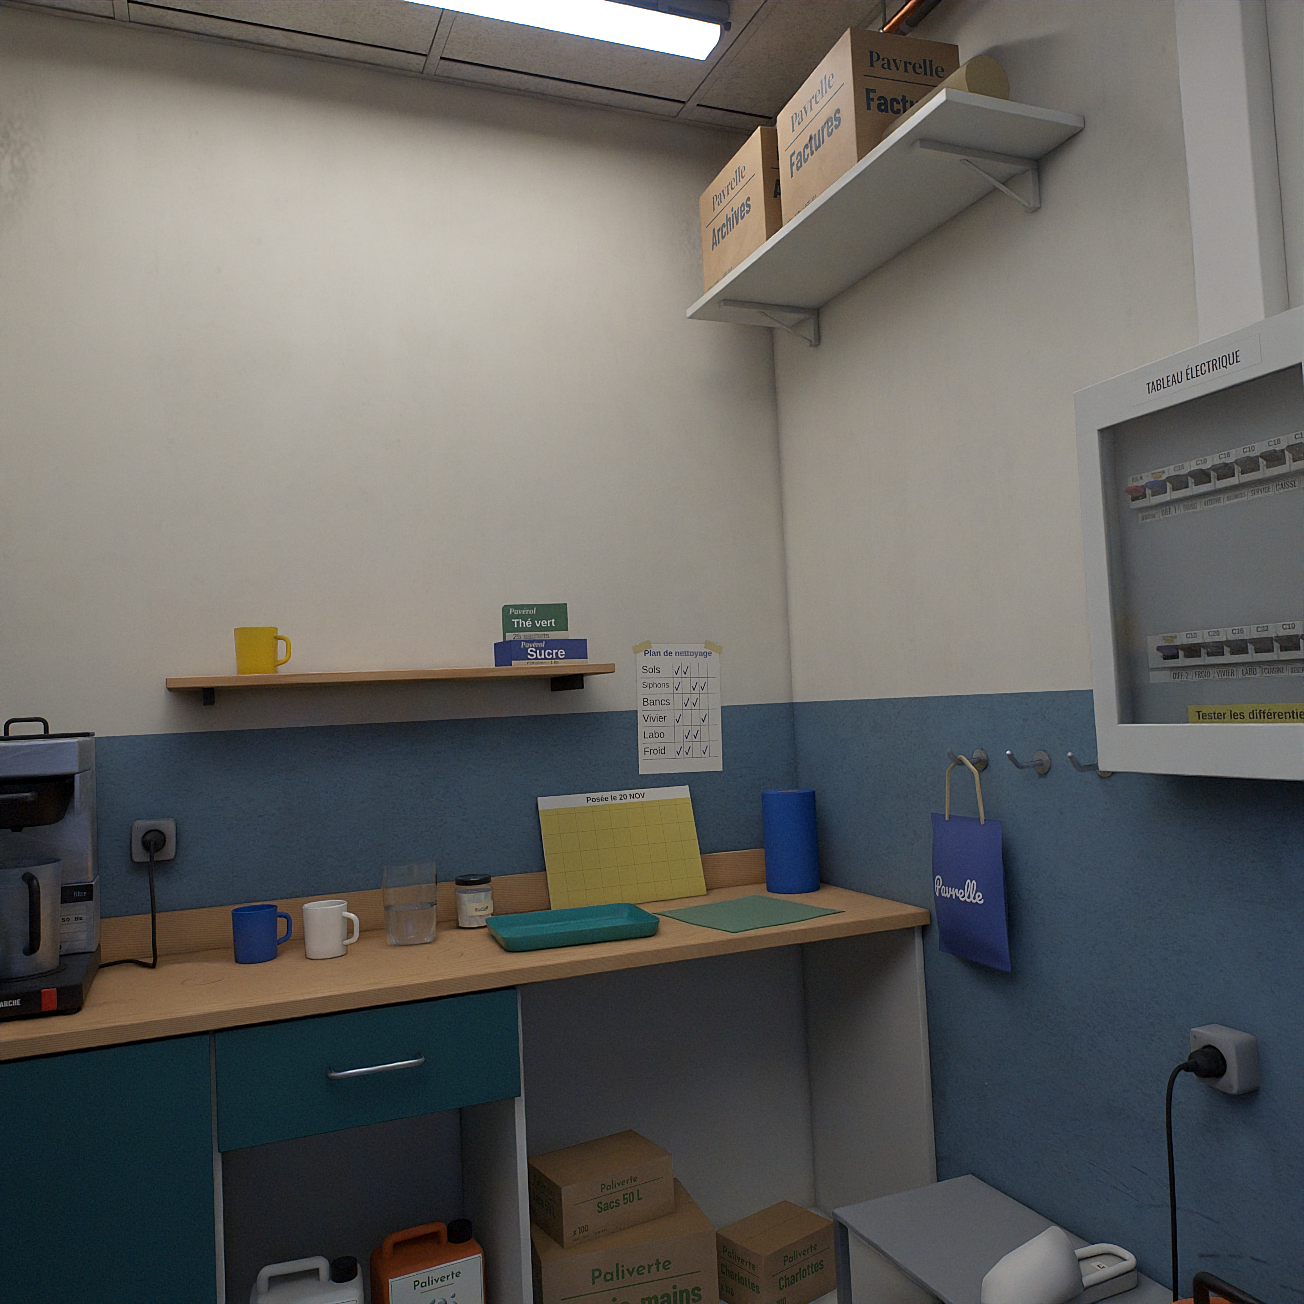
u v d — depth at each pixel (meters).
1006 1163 1.975
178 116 2.196
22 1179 1.557
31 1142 1.564
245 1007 1.676
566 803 2.400
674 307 2.592
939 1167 2.158
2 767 1.673
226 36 2.219
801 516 2.585
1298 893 1.434
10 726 2.016
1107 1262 1.672
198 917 2.104
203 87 2.218
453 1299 1.930
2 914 1.697
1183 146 1.569
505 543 2.397
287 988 1.772
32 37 2.105
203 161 2.209
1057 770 1.832
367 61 2.326
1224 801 1.534
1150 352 1.633
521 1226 1.844
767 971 2.558
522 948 1.951
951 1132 2.120
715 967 2.508
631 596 2.502
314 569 2.240
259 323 2.230
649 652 2.509
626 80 2.443
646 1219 2.085
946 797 2.031
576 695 2.436
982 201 1.969
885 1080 2.288
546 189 2.488
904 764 2.231
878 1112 2.315
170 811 2.108
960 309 2.033
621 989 2.419
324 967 1.910
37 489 2.058
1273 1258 1.481
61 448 2.077
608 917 2.213
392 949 2.031
